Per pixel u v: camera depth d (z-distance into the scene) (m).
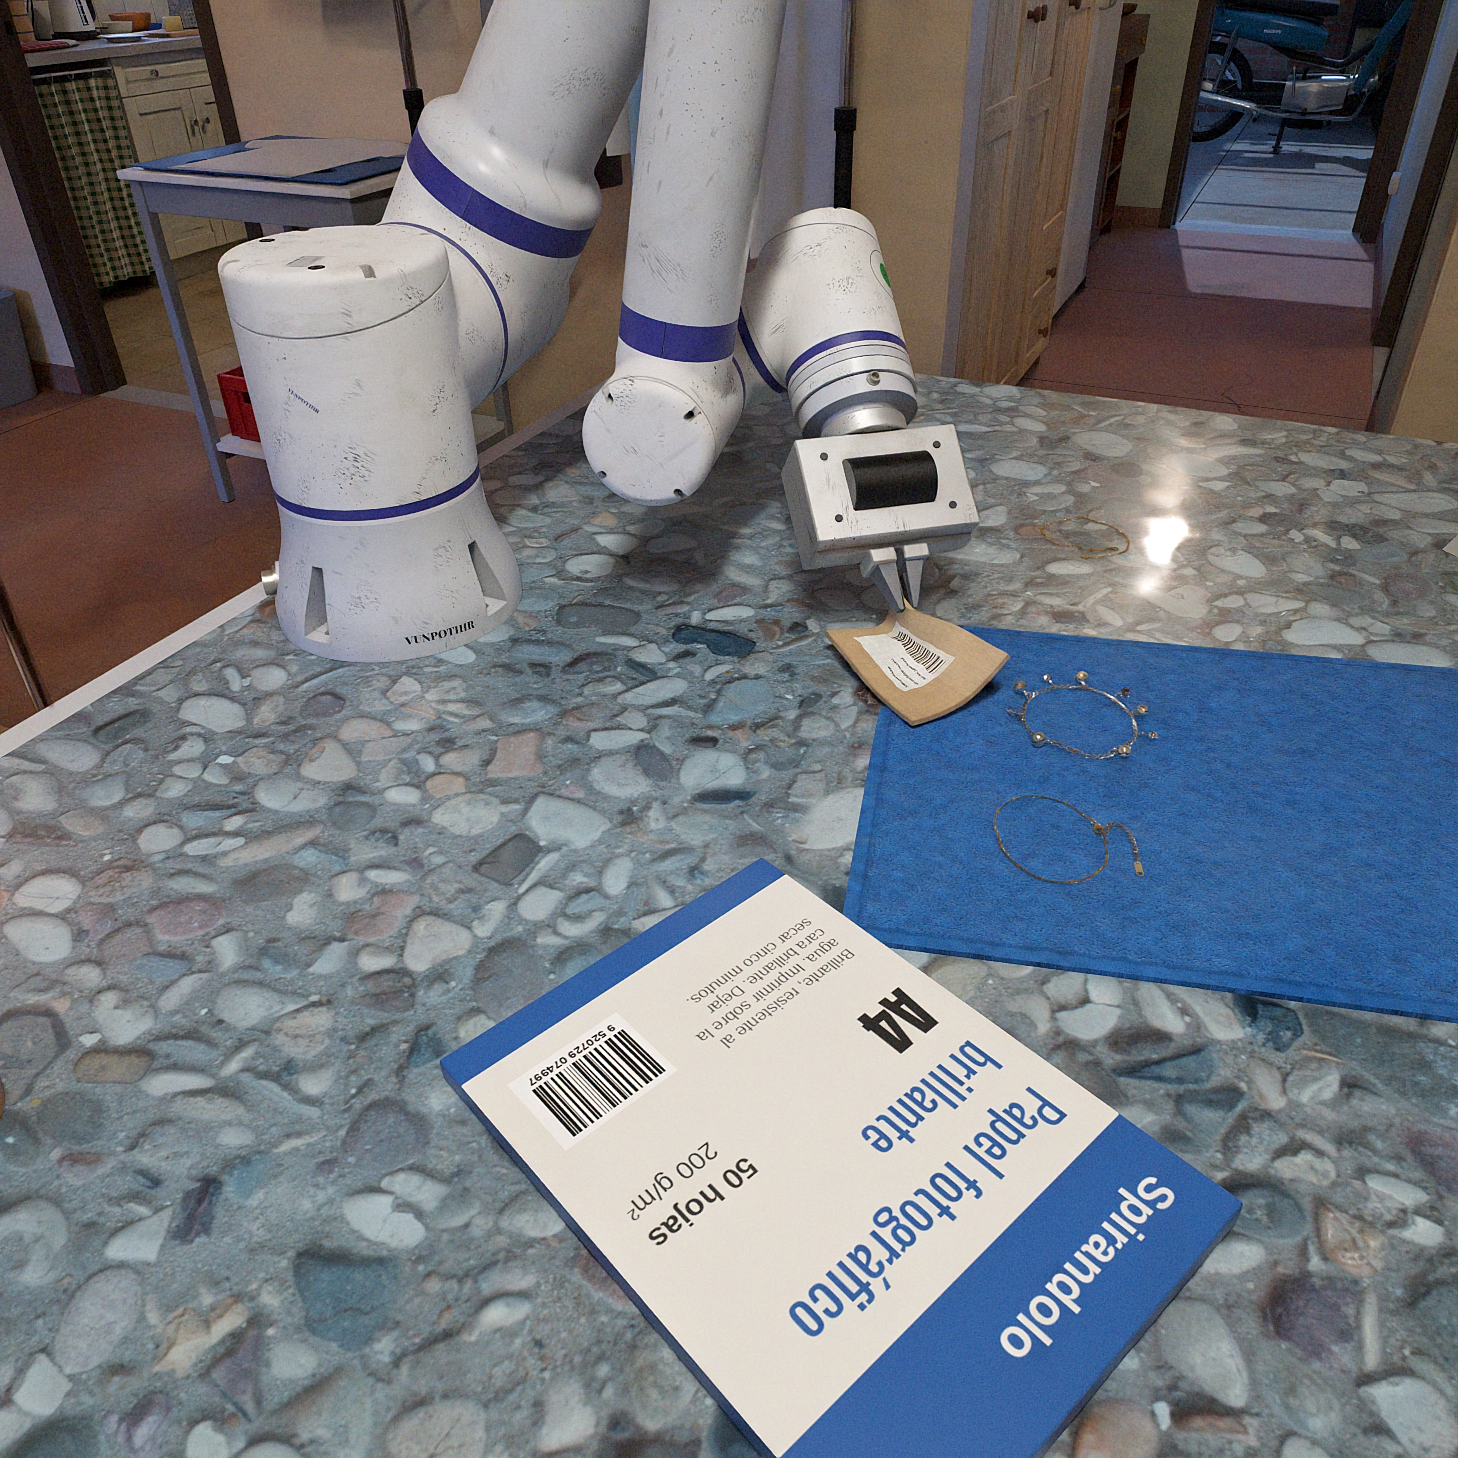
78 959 0.650
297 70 2.846
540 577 1.020
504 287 0.943
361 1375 0.461
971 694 0.822
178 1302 0.486
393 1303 0.485
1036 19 2.664
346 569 0.880
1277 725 0.810
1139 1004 0.611
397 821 0.745
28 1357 0.469
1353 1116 0.552
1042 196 3.253
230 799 0.767
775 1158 0.520
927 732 0.810
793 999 0.595
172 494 3.113
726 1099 0.547
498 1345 0.470
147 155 4.685
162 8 5.216
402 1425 0.445
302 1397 0.454
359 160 2.590
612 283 2.787
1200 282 4.725
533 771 0.787
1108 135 4.754
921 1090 0.547
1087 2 3.210
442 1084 0.576
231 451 2.963
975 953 0.637
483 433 3.005
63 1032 0.607
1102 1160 0.514
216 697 0.869
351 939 0.659
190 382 2.878
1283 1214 0.511
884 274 0.930
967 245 2.656
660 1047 0.573
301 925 0.669
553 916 0.672
